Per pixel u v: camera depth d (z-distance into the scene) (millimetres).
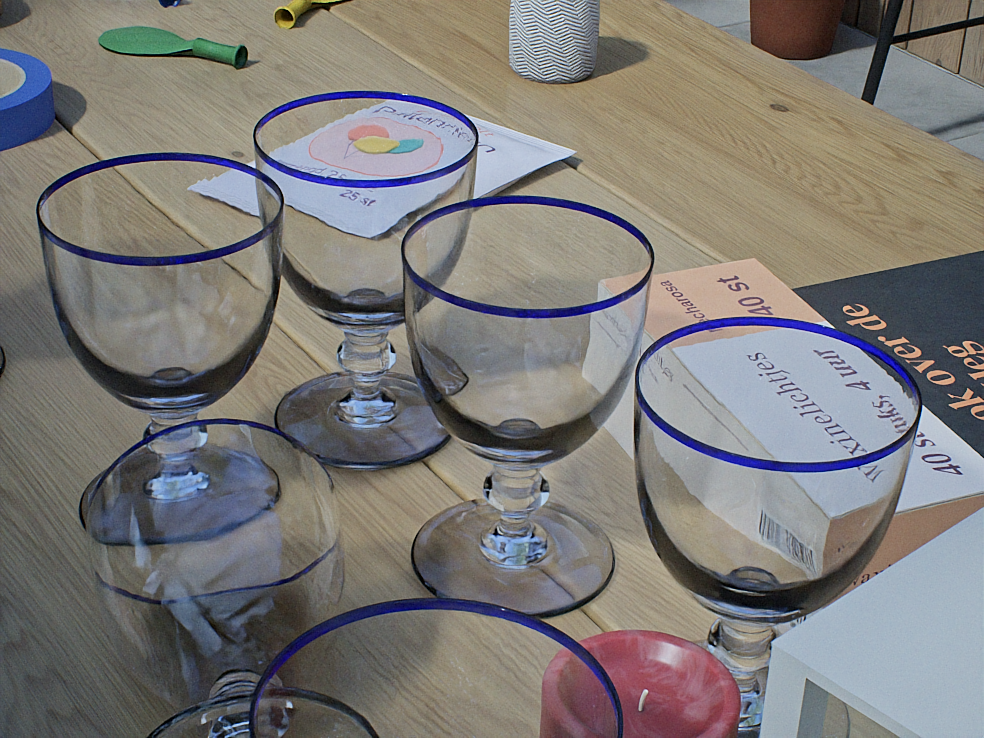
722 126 1147
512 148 1071
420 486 799
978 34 3281
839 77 3324
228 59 1199
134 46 1218
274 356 889
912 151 1124
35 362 877
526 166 1062
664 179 1078
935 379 848
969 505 692
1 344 891
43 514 772
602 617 727
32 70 1123
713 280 829
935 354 868
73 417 837
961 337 882
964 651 314
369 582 740
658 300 811
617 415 830
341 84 1185
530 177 1074
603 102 1174
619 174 1081
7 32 1245
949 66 3360
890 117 1169
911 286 926
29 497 782
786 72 1229
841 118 1165
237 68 1201
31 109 1088
